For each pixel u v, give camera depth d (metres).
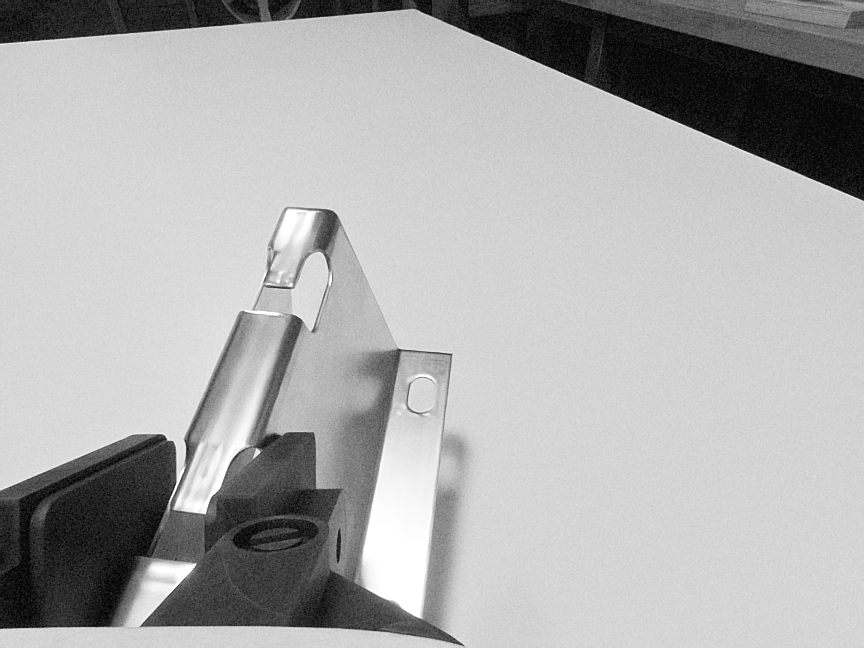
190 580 0.051
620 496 0.193
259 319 0.114
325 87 0.603
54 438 0.219
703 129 1.620
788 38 0.703
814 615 0.162
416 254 0.324
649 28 0.953
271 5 2.700
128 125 0.514
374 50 0.737
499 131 0.485
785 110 1.378
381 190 0.394
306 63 0.688
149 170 0.430
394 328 0.270
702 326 0.267
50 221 0.365
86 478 0.080
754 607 0.163
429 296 0.290
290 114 0.532
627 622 0.161
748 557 0.175
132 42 0.799
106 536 0.082
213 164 0.437
